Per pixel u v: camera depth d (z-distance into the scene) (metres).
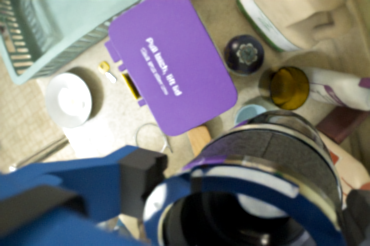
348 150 0.454
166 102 0.302
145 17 0.271
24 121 1.392
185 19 0.272
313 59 0.402
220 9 0.380
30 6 0.368
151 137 0.448
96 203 0.055
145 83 0.295
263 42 0.396
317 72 0.334
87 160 0.055
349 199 0.056
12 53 0.326
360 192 0.052
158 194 0.052
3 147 1.454
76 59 0.405
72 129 0.445
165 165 0.071
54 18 0.378
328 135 0.379
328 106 0.427
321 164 0.052
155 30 0.276
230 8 0.379
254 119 0.080
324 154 0.057
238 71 0.362
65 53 0.341
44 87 0.420
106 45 0.284
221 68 0.289
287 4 0.224
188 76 0.292
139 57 0.286
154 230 0.057
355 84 0.254
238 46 0.341
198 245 0.068
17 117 1.384
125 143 0.452
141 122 0.440
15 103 1.356
